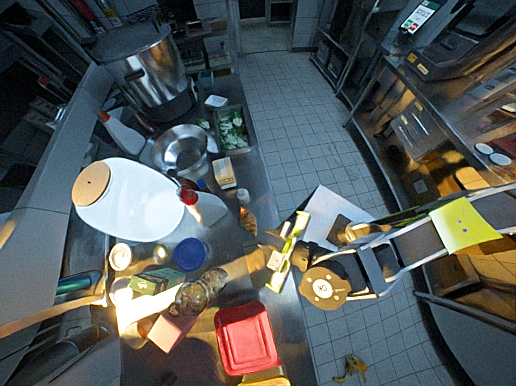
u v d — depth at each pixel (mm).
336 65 1879
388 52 1072
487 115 756
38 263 305
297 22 2021
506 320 693
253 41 2720
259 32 2908
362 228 432
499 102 791
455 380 967
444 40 812
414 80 883
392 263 168
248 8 2831
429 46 872
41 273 307
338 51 1942
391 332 1093
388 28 1268
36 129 1546
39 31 1422
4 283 268
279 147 1739
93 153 729
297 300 480
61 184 385
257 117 1905
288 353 425
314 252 244
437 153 951
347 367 1003
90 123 511
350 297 173
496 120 738
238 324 386
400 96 1394
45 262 317
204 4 1633
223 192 611
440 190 987
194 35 1121
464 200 158
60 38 1603
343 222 584
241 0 2676
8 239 279
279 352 427
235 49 1326
